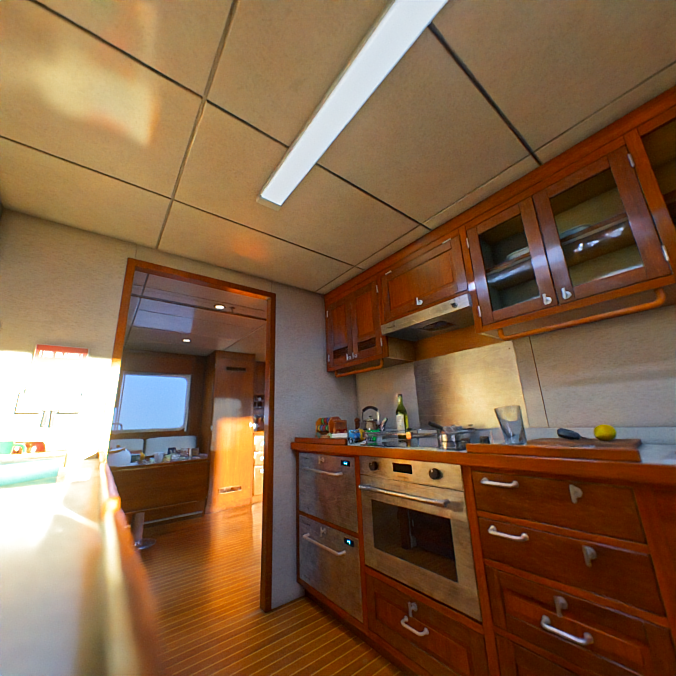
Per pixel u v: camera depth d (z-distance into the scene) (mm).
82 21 774
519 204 1328
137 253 1707
